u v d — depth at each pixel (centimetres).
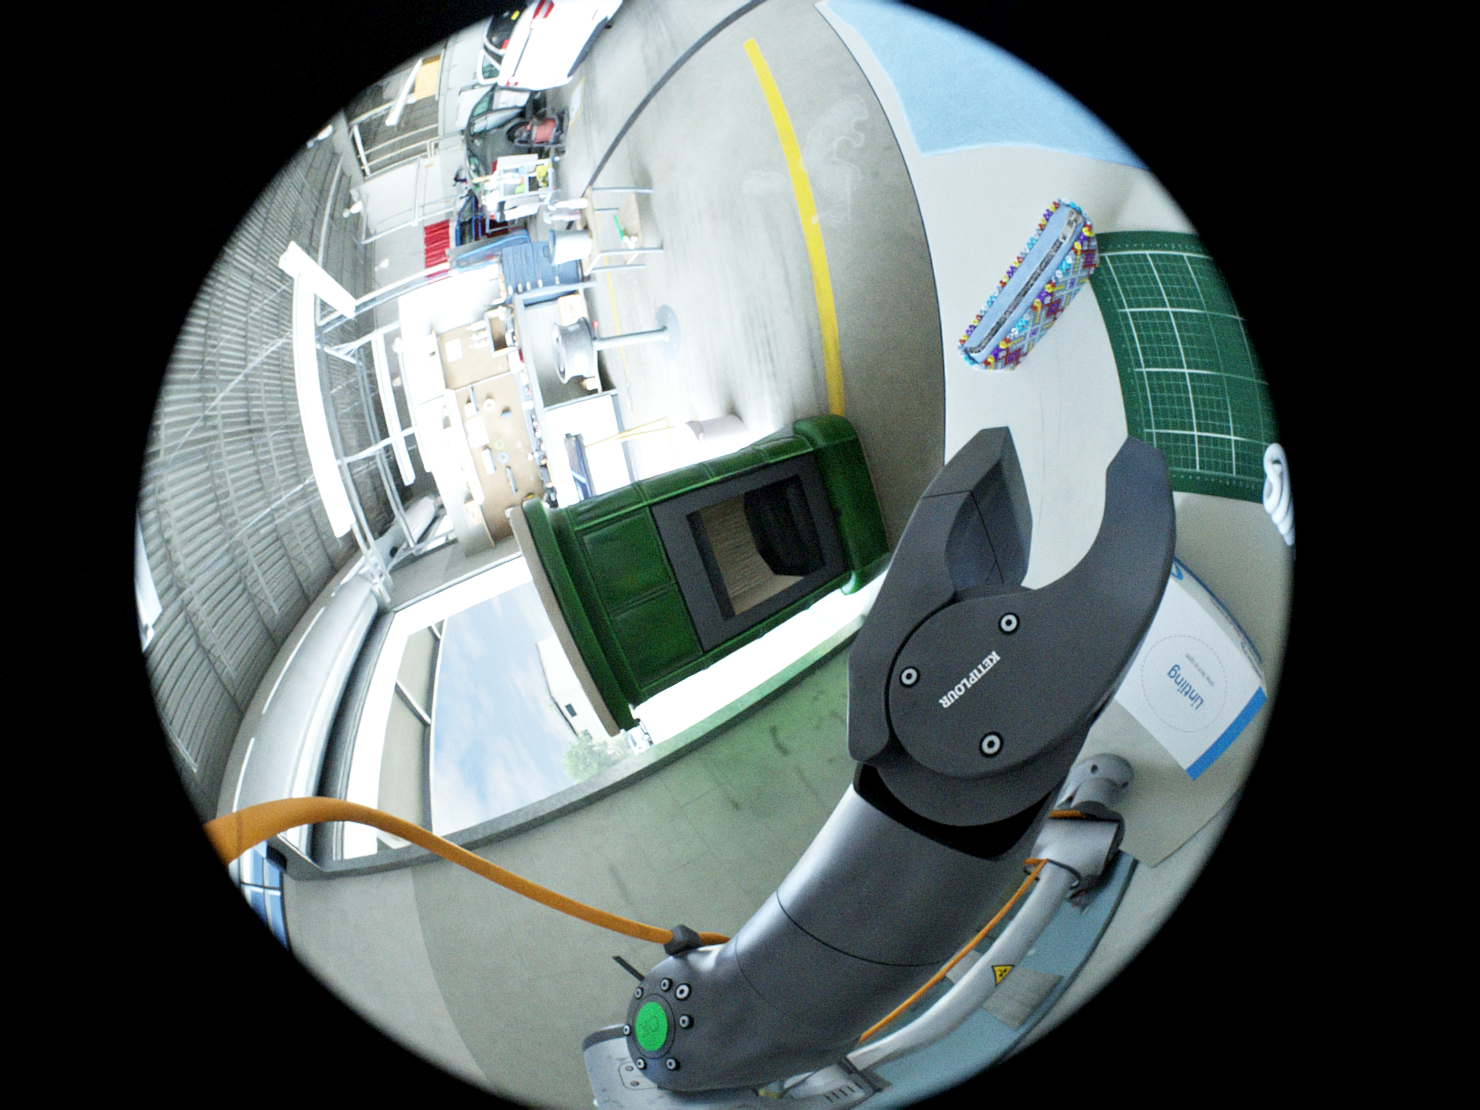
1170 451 10.7
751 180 108.1
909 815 7.6
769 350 158.4
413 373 265.0
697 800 111.4
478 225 499.0
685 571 105.3
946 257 22.0
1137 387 11.9
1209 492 7.3
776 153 88.9
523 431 359.3
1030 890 38.8
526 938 59.4
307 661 123.0
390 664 221.0
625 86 104.1
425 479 1163.2
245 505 188.8
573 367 195.7
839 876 6.2
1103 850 10.7
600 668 88.9
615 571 96.4
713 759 126.7
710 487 108.9
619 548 96.9
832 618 197.6
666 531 102.7
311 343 123.4
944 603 8.0
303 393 122.8
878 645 8.9
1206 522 8.2
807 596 125.6
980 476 9.3
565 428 334.7
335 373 513.1
